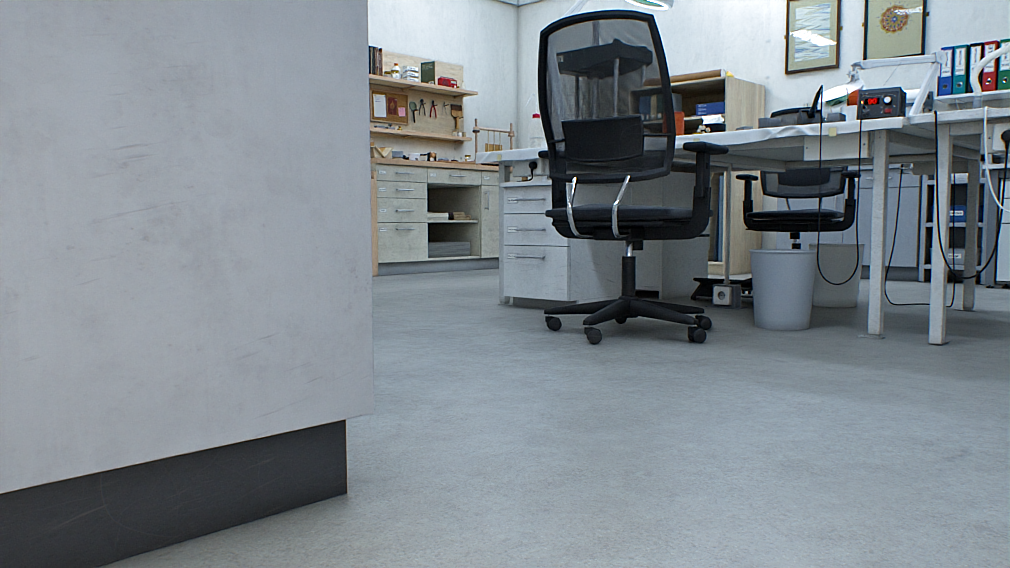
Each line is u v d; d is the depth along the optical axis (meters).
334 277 1.182
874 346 2.693
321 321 1.170
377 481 1.303
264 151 1.090
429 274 6.489
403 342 2.812
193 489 1.063
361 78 1.199
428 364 2.375
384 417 1.730
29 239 0.890
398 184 6.405
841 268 3.879
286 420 1.136
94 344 0.945
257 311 1.095
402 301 4.274
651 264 4.384
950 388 2.014
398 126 7.200
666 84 2.625
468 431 1.613
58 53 0.901
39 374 0.904
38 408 0.905
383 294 4.694
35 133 0.889
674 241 4.412
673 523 1.118
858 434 1.582
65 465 0.929
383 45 7.134
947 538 1.062
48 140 0.898
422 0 7.428
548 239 3.784
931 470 1.352
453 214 7.016
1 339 0.875
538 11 8.164
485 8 8.015
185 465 1.054
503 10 8.200
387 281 5.730
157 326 0.997
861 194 5.753
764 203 6.668
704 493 1.241
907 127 2.766
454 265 6.979
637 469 1.362
